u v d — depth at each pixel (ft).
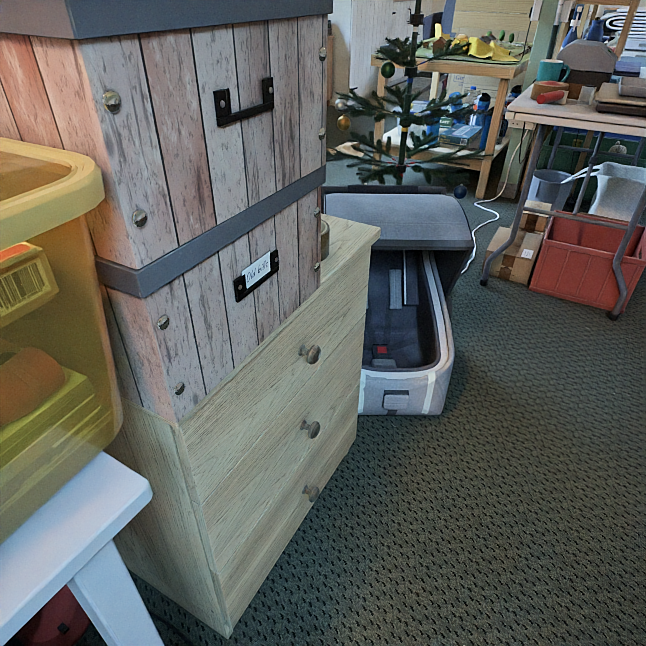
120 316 1.455
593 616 3.234
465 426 4.590
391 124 13.929
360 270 2.994
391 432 4.519
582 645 3.093
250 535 2.726
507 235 7.126
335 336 2.959
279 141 1.671
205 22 1.206
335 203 4.267
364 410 4.237
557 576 3.448
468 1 11.812
